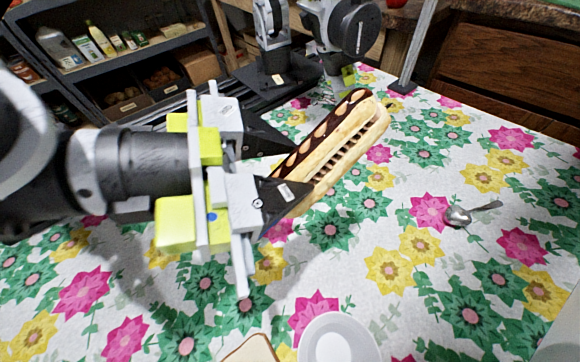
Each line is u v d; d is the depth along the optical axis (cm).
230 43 187.2
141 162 13.4
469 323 30.0
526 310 30.3
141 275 38.1
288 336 30.9
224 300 34.4
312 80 65.3
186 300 35.0
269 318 32.4
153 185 13.9
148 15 184.7
